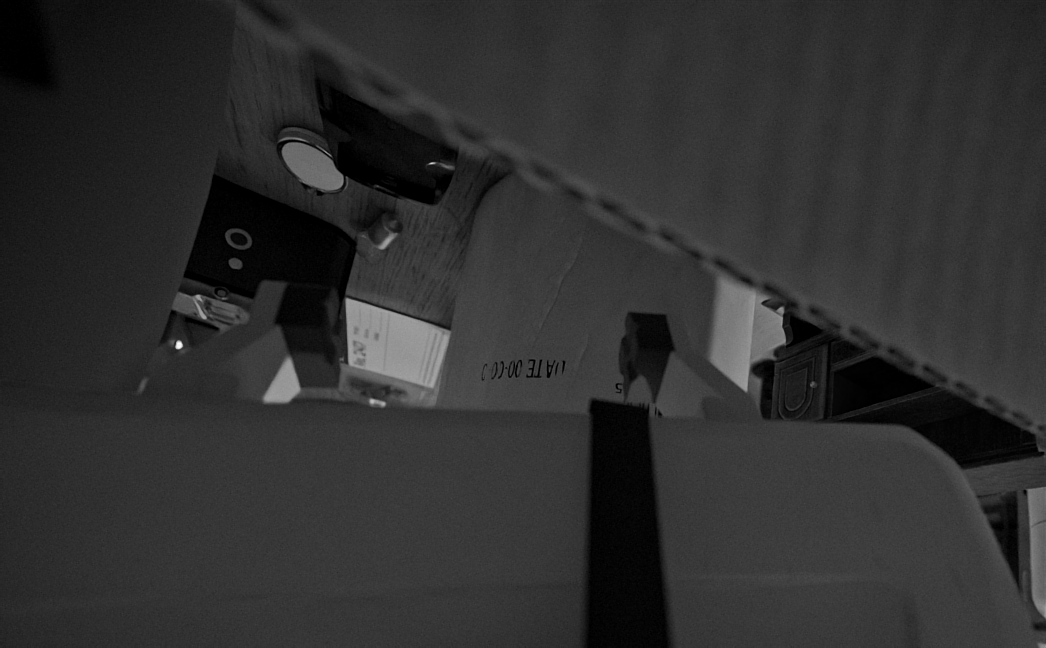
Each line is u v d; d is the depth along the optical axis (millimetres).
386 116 313
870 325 84
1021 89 100
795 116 78
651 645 75
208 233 393
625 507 94
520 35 60
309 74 317
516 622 90
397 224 408
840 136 81
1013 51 98
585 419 114
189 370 112
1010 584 111
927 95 90
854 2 83
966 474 235
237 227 401
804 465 118
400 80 55
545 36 62
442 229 420
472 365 330
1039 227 103
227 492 90
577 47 63
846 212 82
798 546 106
